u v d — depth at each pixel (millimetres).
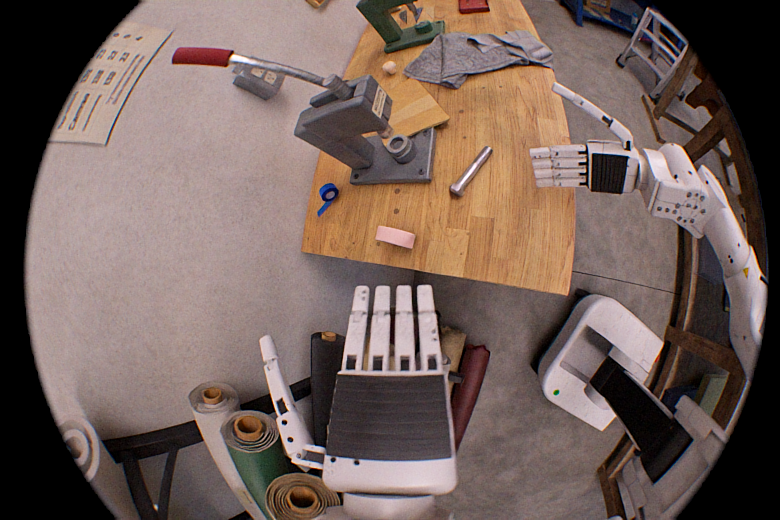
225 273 389
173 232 265
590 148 176
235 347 422
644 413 191
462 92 355
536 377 1012
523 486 922
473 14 307
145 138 149
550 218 297
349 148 357
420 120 383
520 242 322
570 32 622
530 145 303
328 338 583
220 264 375
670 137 406
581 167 217
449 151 375
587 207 883
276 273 521
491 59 296
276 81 323
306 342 648
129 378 157
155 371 223
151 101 121
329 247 508
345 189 489
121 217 151
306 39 357
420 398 120
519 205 321
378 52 459
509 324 1108
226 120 296
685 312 408
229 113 295
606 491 391
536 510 799
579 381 618
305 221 553
